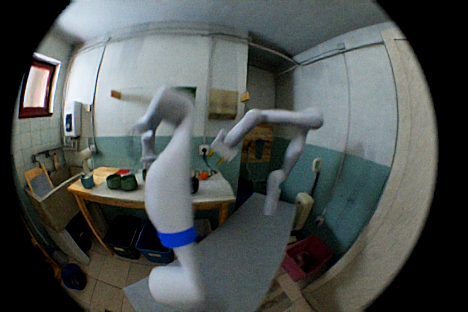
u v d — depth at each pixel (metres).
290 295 0.441
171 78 0.878
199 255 0.429
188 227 0.173
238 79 1.022
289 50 1.118
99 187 0.543
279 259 0.397
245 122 0.522
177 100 0.243
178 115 0.259
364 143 0.568
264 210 0.768
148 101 0.875
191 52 0.857
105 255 0.554
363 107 0.539
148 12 0.498
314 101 1.075
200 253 0.441
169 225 0.153
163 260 0.749
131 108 0.844
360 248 0.225
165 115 0.245
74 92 0.562
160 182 0.175
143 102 0.864
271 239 0.532
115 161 0.894
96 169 0.769
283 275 0.678
